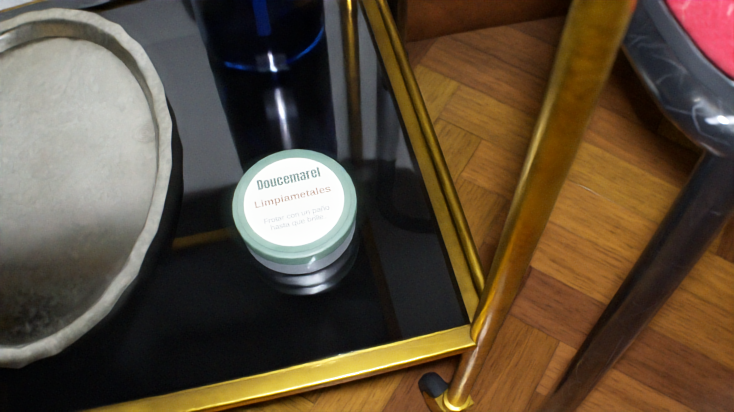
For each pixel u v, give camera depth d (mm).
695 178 262
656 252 304
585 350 411
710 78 232
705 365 625
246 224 403
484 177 729
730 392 611
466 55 810
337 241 399
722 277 669
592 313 655
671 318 650
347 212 406
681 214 277
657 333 643
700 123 238
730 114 232
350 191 414
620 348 383
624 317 354
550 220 704
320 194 412
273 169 421
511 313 657
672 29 240
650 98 779
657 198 715
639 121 763
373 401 618
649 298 329
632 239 692
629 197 716
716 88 232
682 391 614
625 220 703
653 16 249
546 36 825
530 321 652
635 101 777
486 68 801
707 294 661
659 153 742
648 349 635
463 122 764
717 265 676
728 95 229
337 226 402
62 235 429
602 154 742
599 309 656
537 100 778
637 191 719
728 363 625
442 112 770
